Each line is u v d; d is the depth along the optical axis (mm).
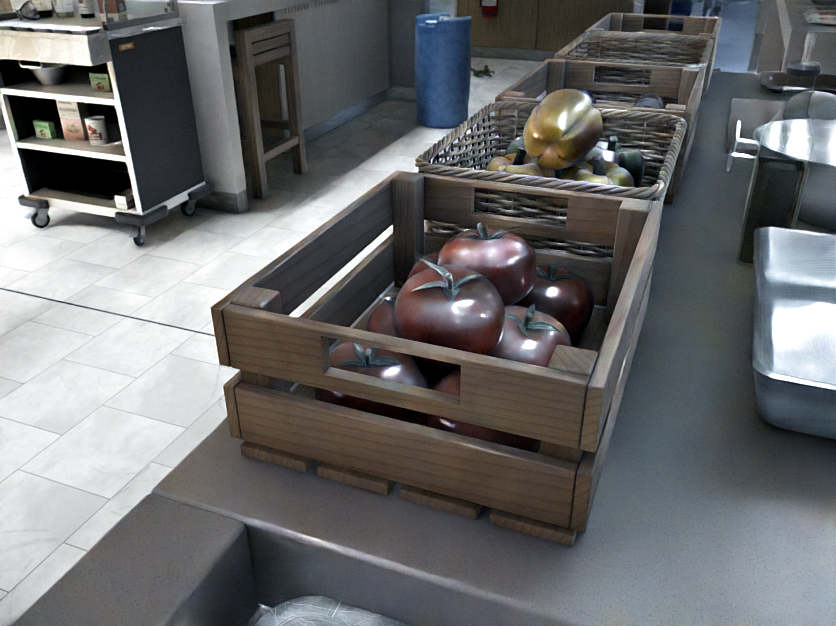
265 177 3645
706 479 510
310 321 457
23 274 2921
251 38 3345
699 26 1680
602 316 688
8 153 4362
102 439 2013
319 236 577
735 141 1057
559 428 415
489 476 450
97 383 2250
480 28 6898
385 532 468
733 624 407
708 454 533
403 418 511
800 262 759
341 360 521
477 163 910
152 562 448
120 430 2047
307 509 487
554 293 613
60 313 2639
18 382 2257
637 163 864
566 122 763
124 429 2051
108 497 1815
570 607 418
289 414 491
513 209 743
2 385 2243
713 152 1179
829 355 637
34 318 2608
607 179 788
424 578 439
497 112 996
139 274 2915
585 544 459
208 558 450
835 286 748
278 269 529
